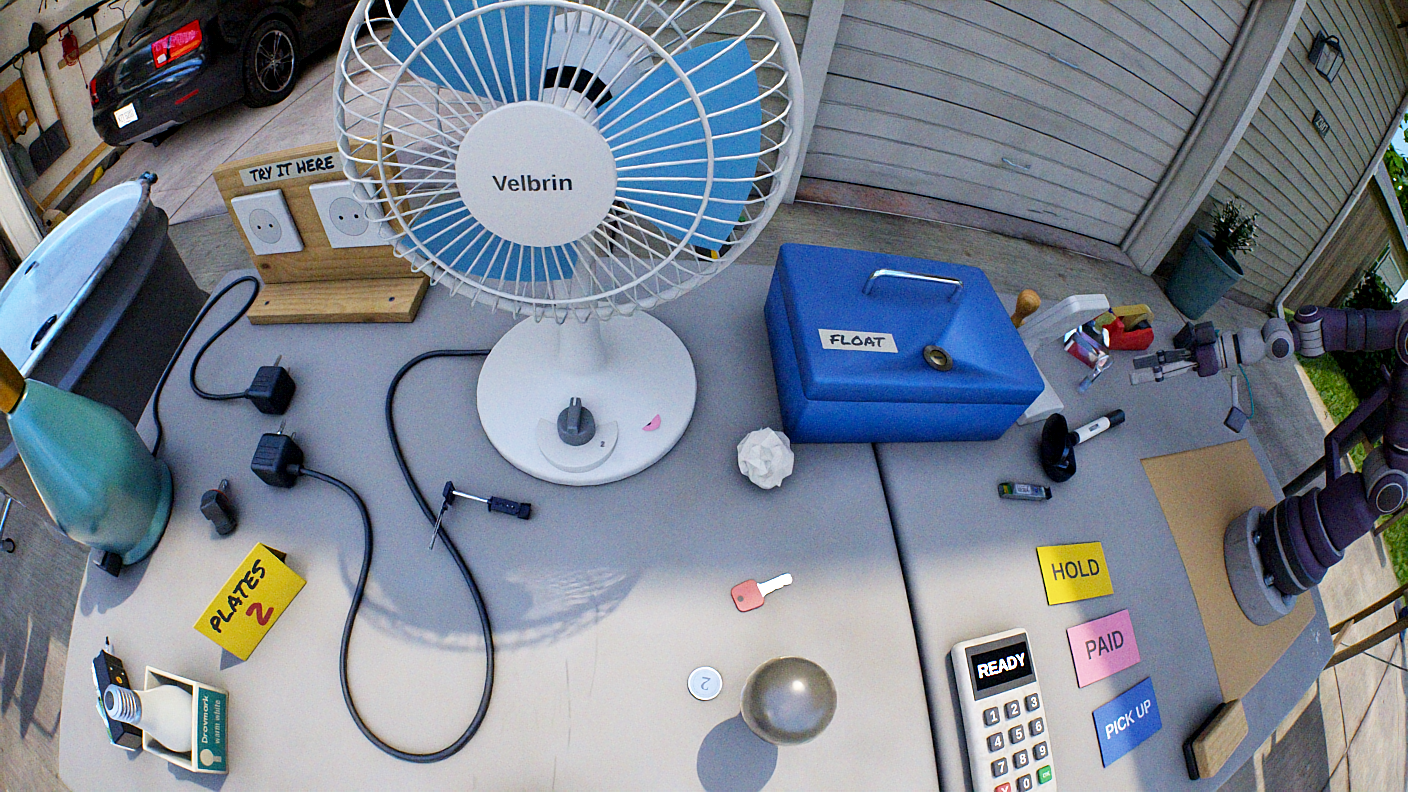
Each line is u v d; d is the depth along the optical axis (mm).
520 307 329
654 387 449
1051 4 1495
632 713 302
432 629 311
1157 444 535
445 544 350
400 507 364
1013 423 471
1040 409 504
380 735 251
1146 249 2407
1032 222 2495
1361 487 247
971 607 379
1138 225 2414
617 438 413
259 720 221
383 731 253
